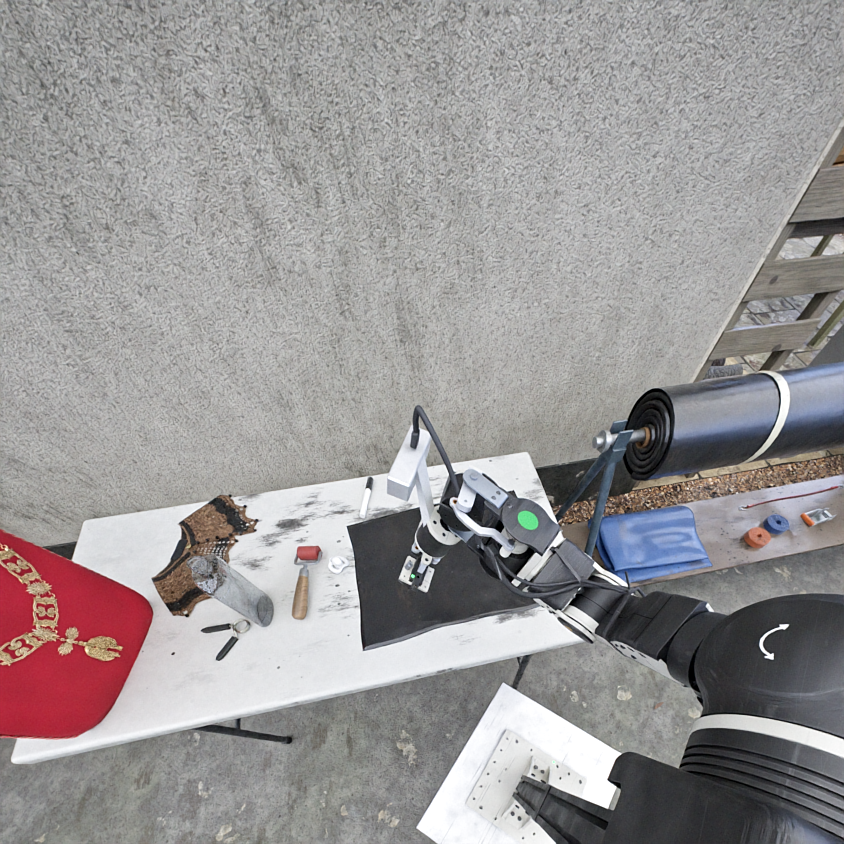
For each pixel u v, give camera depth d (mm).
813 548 1372
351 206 710
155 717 606
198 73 549
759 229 904
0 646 457
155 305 778
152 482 1167
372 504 814
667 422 745
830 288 1091
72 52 513
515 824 761
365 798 1212
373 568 739
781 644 181
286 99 586
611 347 1101
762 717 175
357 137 636
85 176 609
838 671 156
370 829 1174
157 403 956
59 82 530
